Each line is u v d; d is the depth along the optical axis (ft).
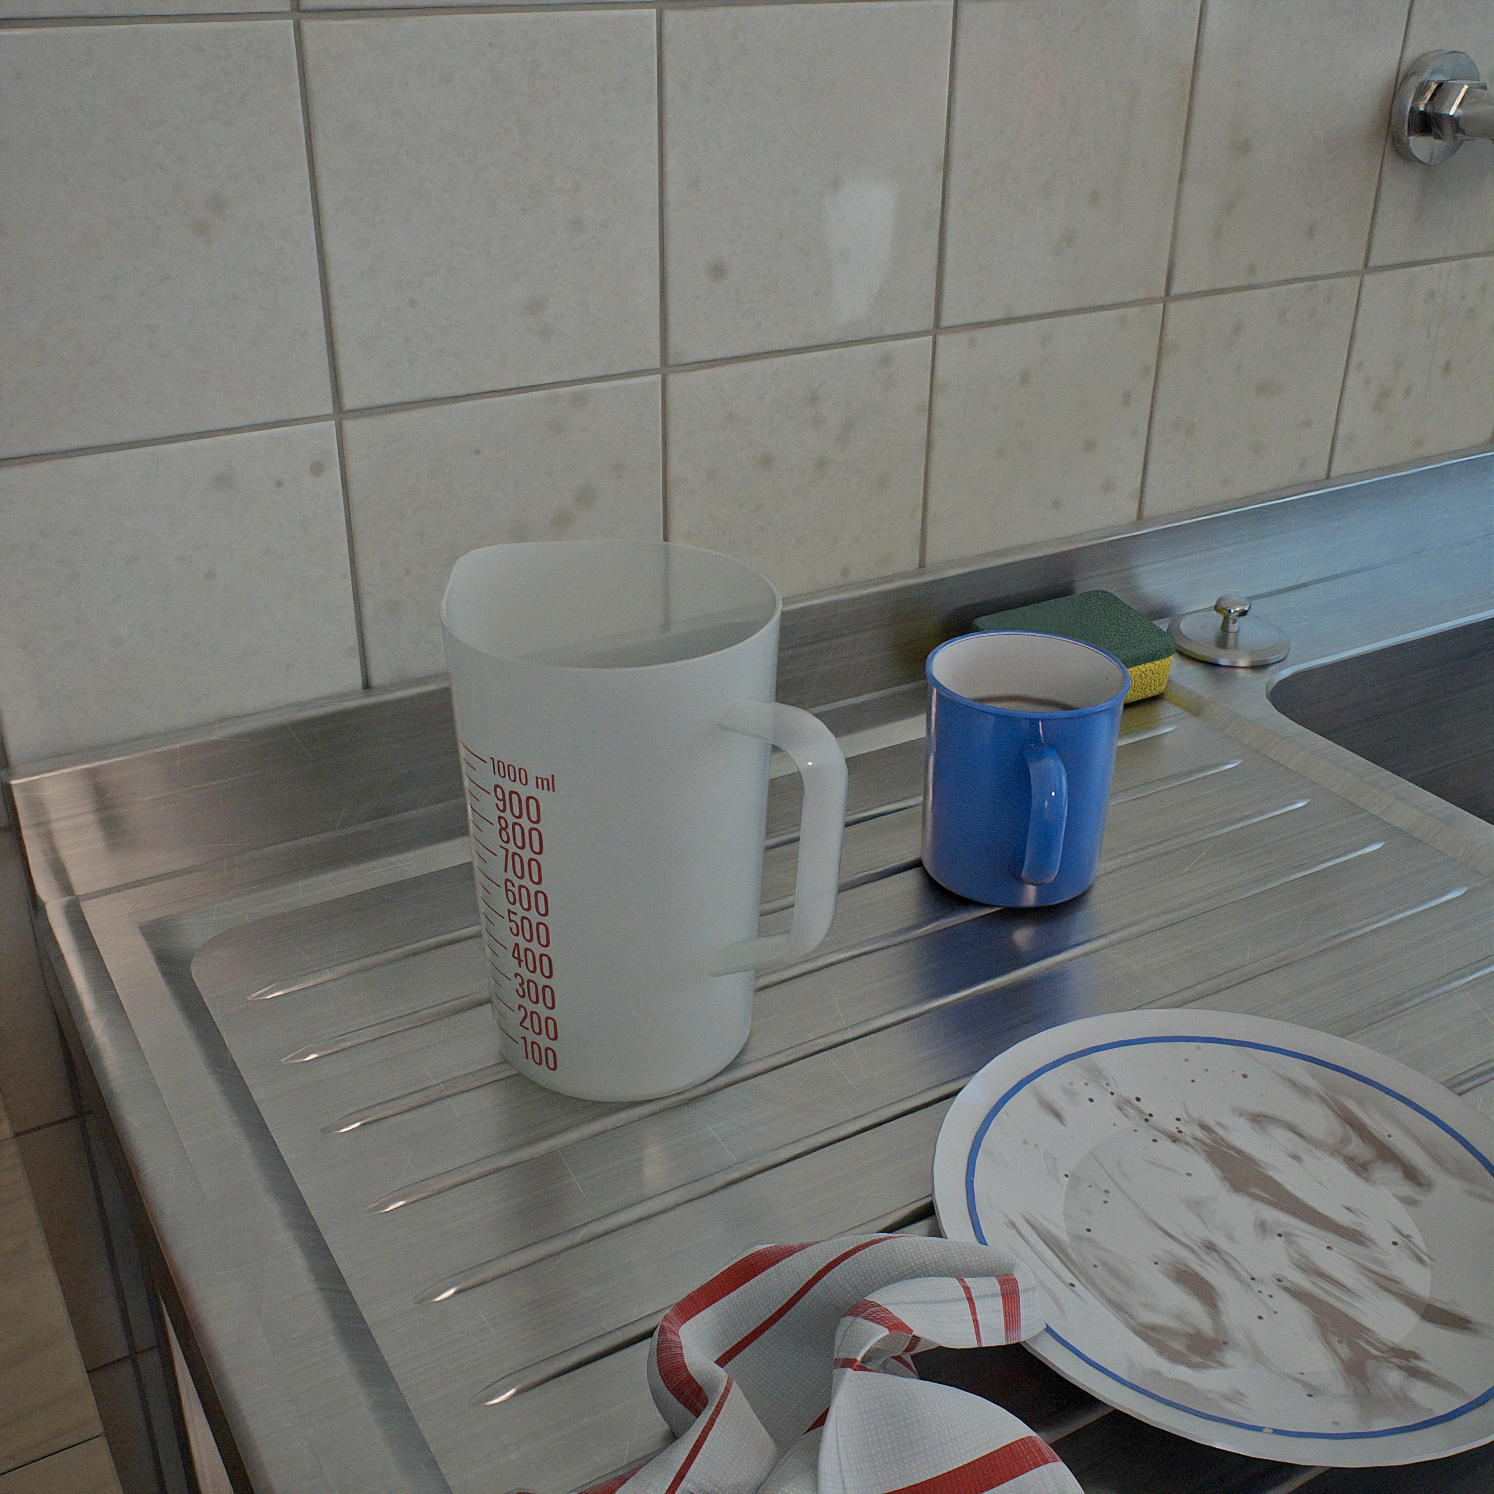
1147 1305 1.666
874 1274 1.559
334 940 2.259
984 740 2.212
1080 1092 1.929
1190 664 3.027
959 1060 2.044
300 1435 1.518
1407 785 2.631
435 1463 1.519
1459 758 3.383
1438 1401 1.534
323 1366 1.591
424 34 2.136
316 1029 2.086
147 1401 2.810
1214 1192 1.810
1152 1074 1.960
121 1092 1.935
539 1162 1.875
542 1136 1.914
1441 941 2.283
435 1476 1.501
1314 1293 1.683
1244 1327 1.642
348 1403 1.553
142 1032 2.043
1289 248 3.064
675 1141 1.909
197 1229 1.742
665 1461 1.324
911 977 2.197
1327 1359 1.608
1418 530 3.497
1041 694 2.438
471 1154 1.886
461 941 2.260
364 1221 1.791
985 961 2.231
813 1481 1.311
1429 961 2.241
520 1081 2.000
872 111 2.509
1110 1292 1.681
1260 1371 1.593
